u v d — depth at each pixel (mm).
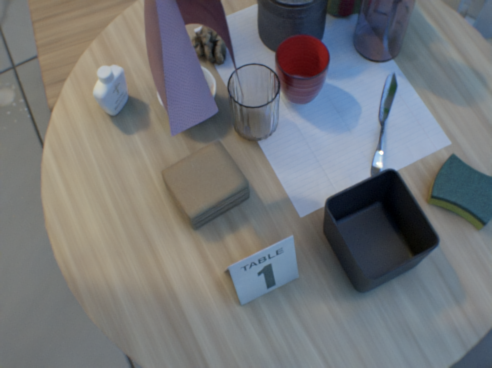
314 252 790
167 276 782
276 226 805
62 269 788
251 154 846
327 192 821
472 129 854
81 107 882
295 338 748
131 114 875
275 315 759
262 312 761
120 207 820
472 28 922
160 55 550
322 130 857
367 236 792
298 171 834
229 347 745
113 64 909
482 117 861
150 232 805
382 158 831
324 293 769
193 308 765
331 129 858
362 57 903
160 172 838
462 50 906
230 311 763
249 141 853
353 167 834
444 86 882
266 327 754
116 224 811
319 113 868
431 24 926
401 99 874
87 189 831
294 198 819
